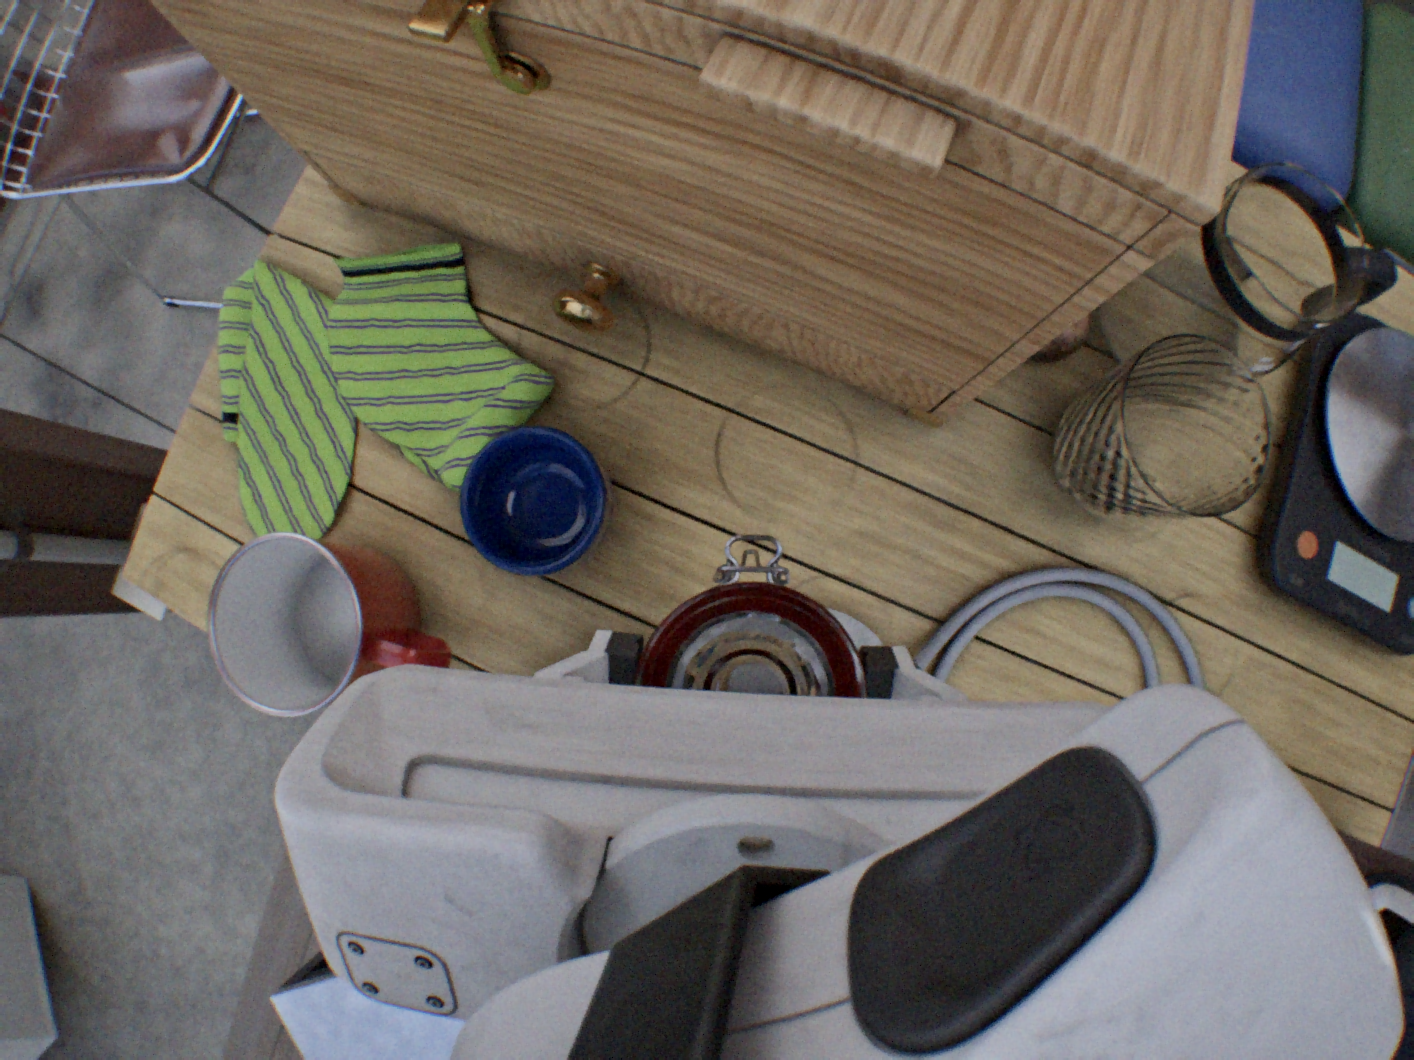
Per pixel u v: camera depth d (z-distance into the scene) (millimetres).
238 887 1092
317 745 137
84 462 415
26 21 1291
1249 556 379
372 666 328
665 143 220
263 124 1228
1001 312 236
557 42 184
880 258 238
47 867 1097
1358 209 614
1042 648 377
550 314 399
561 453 372
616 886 121
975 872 63
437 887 114
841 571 383
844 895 71
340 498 386
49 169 719
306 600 382
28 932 1014
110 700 1127
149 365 1185
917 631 379
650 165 238
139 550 391
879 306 275
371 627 319
